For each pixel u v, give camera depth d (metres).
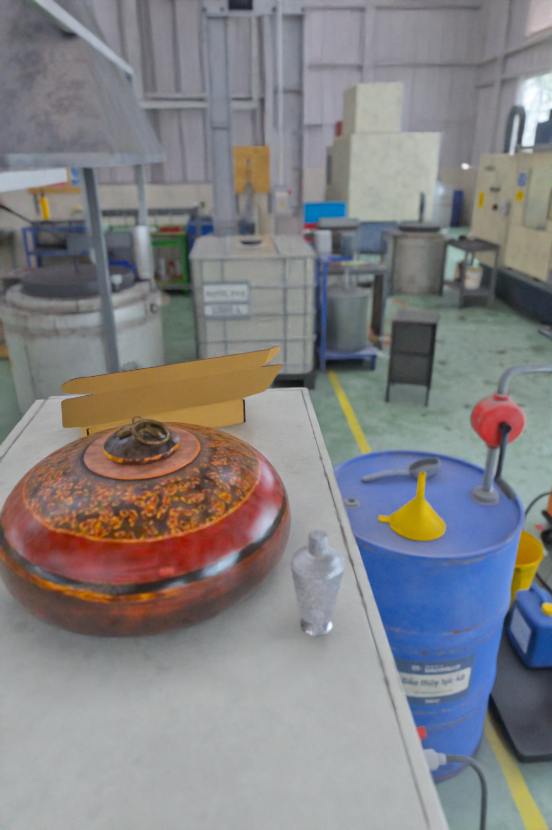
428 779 0.393
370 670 0.476
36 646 0.503
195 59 7.619
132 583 0.467
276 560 0.549
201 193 8.139
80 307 3.760
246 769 0.400
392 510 1.666
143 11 7.369
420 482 1.536
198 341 4.606
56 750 0.415
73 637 0.512
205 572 0.485
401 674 1.621
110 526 0.486
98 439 0.594
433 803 0.378
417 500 1.556
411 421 4.247
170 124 7.909
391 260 8.097
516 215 6.698
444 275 7.810
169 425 0.631
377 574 1.523
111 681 0.469
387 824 0.367
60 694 0.458
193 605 0.484
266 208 8.278
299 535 0.645
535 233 6.289
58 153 2.696
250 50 7.630
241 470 0.566
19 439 0.872
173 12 7.419
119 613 0.469
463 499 1.714
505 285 7.505
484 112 14.621
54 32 3.031
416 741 0.418
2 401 4.683
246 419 0.929
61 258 8.372
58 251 7.916
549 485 3.414
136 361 4.046
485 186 7.644
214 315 4.506
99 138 2.743
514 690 2.116
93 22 3.672
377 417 4.318
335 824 0.367
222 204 6.822
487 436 1.592
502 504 1.687
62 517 0.499
